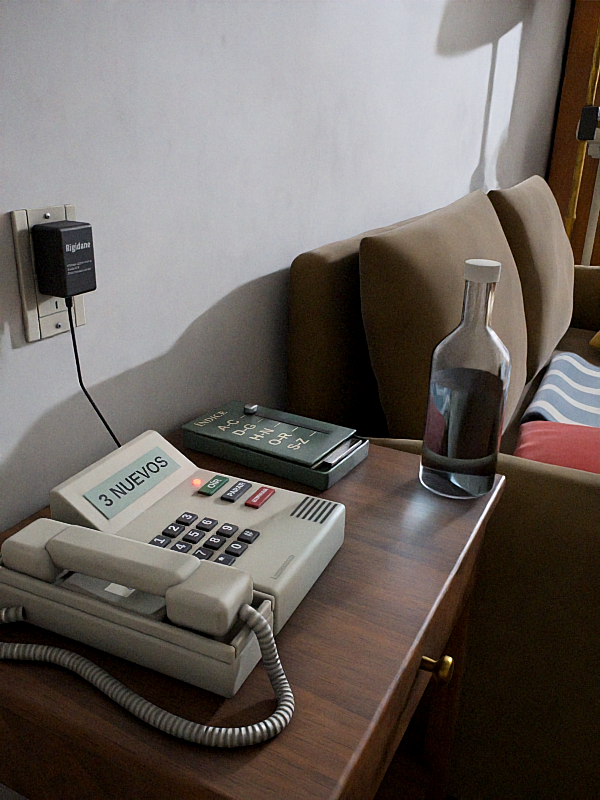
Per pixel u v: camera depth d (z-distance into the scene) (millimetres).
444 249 1068
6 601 532
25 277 641
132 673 494
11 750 543
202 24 804
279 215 1046
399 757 943
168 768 424
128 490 613
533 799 974
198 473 673
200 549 551
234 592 471
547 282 1635
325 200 1175
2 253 621
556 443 1127
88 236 653
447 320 1039
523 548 863
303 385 1088
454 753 1014
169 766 425
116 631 491
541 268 1619
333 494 736
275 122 986
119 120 716
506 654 919
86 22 655
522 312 1394
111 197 727
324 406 1099
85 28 655
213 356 960
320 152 1125
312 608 565
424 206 1649
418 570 617
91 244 659
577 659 875
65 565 512
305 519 602
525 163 2611
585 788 930
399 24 1309
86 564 502
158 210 798
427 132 1566
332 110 1134
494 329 1204
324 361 1067
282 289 1100
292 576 533
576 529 836
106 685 470
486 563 890
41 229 629
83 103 670
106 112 698
